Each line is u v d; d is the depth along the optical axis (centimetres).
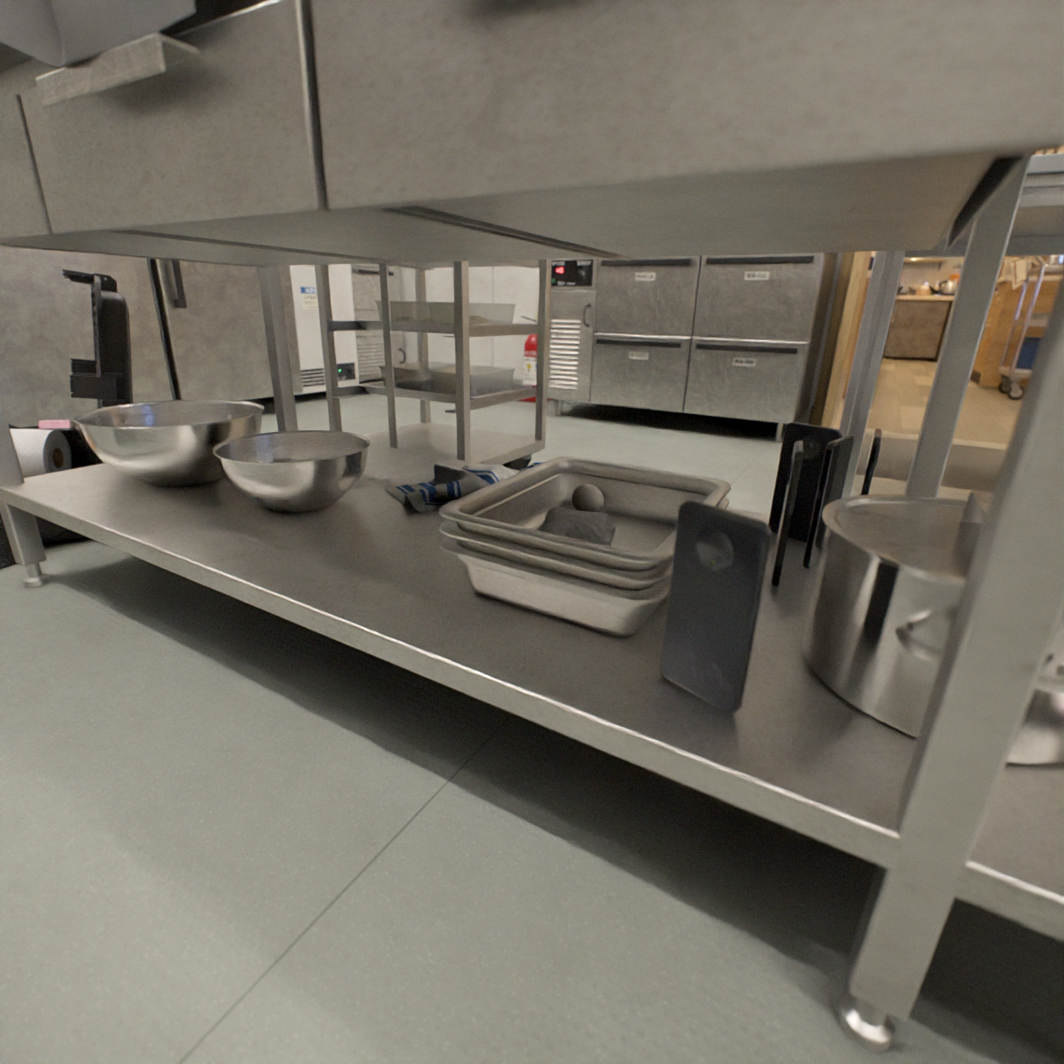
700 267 243.2
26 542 107.0
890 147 26.5
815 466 82.0
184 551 77.7
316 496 89.2
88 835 59.2
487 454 149.7
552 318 281.1
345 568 73.8
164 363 234.0
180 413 118.7
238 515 91.4
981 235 71.5
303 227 64.9
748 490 181.2
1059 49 23.1
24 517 106.1
